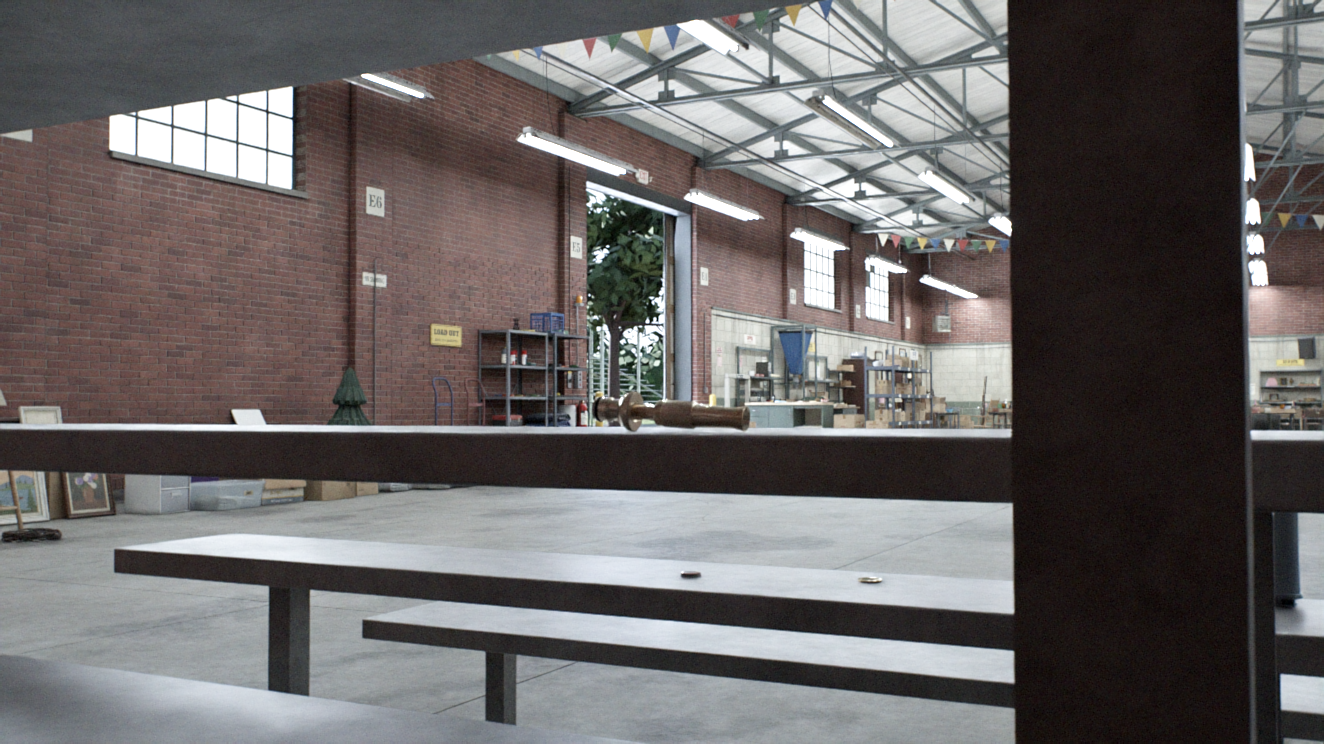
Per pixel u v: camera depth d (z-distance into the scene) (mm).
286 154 12762
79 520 8991
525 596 1559
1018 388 252
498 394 15492
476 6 432
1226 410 234
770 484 788
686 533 7963
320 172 13002
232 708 881
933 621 1320
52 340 10135
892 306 32228
